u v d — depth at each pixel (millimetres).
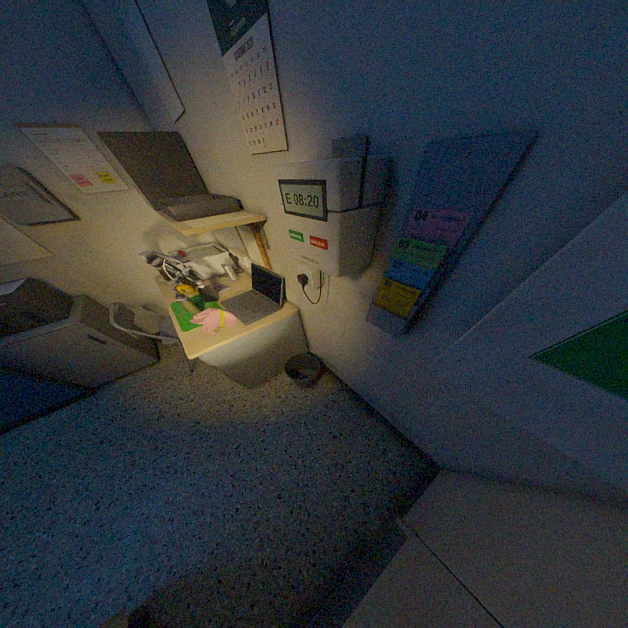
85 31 790
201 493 963
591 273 124
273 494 943
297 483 970
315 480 975
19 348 1032
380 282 420
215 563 789
